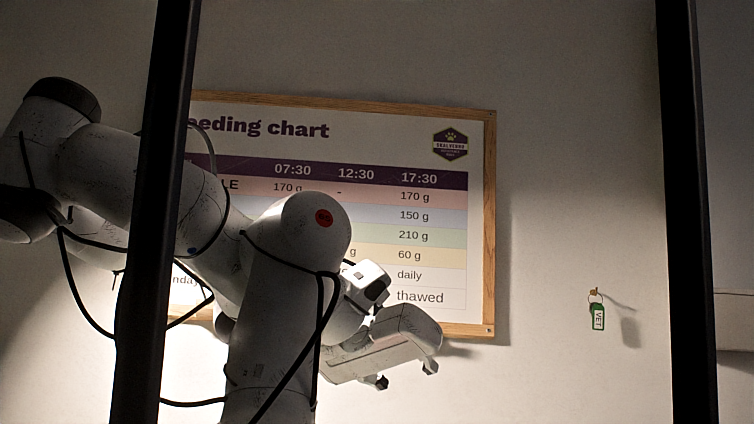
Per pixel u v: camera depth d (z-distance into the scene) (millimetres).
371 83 3124
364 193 3008
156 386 119
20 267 2903
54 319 2864
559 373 2887
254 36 3152
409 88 3125
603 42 3204
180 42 132
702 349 123
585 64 3178
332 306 1858
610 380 2888
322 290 2035
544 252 2991
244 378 2030
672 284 126
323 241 2046
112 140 2058
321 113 3076
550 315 2936
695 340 123
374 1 3207
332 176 3018
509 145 3085
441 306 2919
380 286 2369
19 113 2131
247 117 3061
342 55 3147
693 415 120
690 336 123
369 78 3128
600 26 3220
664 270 2992
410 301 2919
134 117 3055
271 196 2991
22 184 2077
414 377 2865
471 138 3075
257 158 3024
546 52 3183
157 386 120
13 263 2905
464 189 3026
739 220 2762
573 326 2930
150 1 3172
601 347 2915
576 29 3213
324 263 2056
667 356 2916
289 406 2008
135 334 120
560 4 3236
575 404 2863
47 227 2098
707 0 2961
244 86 3101
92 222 2214
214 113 3060
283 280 2054
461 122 3089
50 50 3107
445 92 3126
